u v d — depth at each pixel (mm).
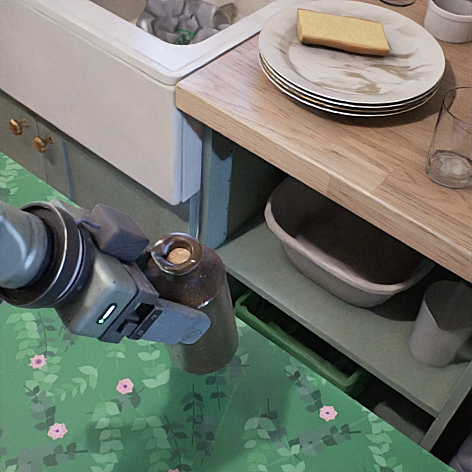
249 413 651
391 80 865
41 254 411
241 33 962
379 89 849
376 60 894
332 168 779
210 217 1117
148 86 913
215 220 1138
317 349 1480
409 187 766
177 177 1004
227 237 1214
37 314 710
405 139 824
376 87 852
